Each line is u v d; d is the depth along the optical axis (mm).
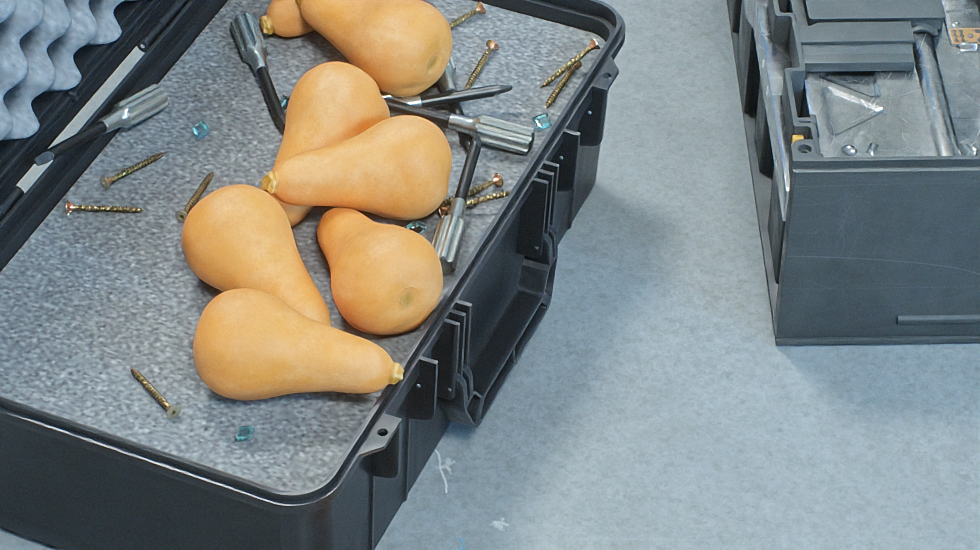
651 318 1653
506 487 1542
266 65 1630
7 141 1537
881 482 1544
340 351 1384
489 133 1570
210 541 1413
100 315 1475
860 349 1631
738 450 1565
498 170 1571
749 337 1639
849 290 1596
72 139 1549
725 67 1851
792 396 1599
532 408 1592
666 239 1711
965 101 1605
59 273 1502
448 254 1489
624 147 1783
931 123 1586
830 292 1597
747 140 1776
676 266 1690
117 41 1618
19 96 1537
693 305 1662
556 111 1614
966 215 1550
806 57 1627
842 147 1575
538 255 1582
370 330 1435
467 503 1533
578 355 1628
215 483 1353
